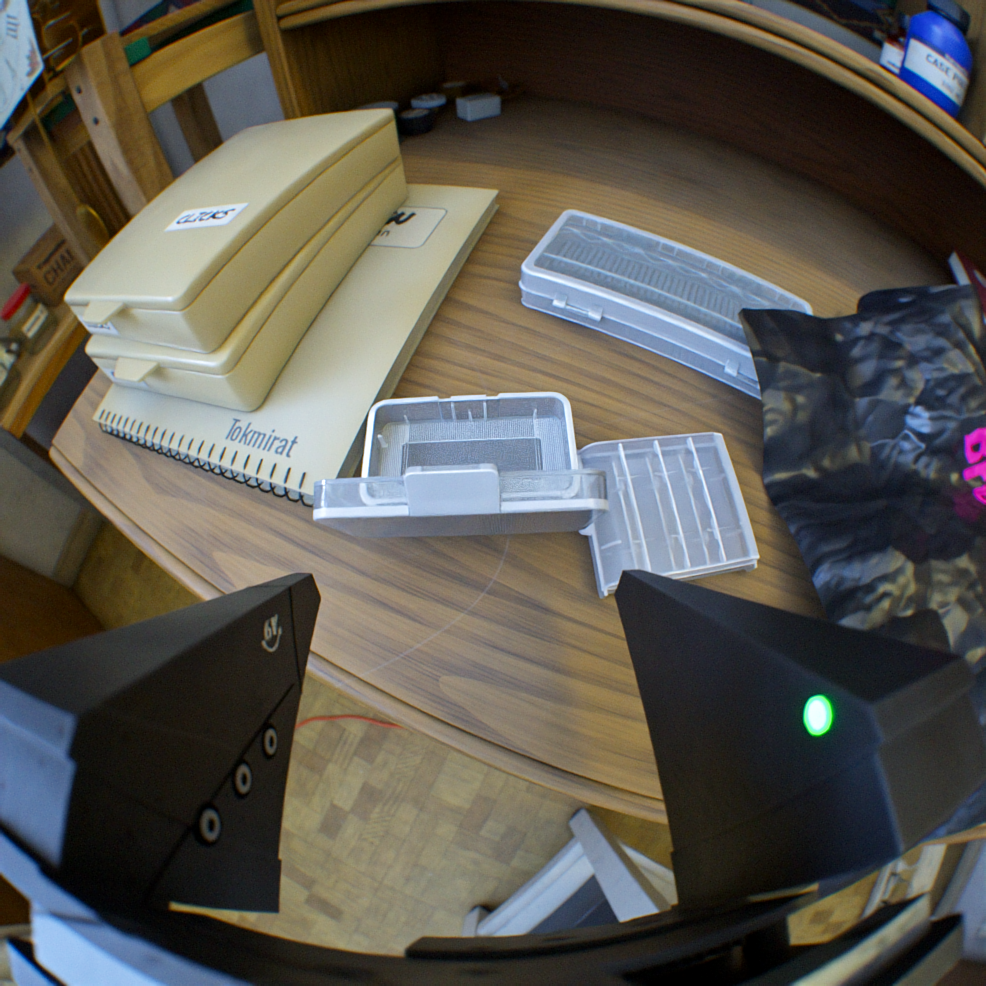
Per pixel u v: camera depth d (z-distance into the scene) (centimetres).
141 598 85.3
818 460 18.5
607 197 28.5
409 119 32.9
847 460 18.3
